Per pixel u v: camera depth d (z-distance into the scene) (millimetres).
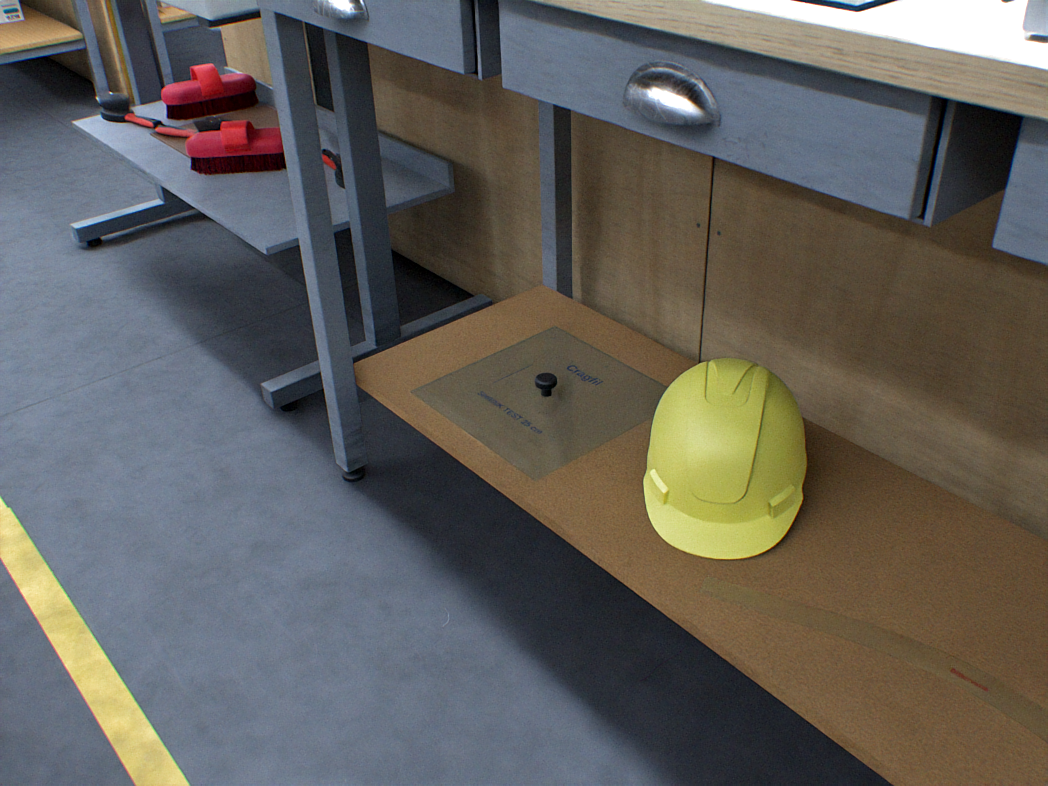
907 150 677
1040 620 1156
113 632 1466
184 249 2550
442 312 2104
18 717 1345
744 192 1548
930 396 1426
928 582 1211
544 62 924
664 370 1624
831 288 1488
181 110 2394
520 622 1452
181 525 1659
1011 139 727
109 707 1352
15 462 1821
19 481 1774
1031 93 574
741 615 1177
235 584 1539
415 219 2337
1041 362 1279
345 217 1892
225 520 1665
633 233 1777
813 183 745
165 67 3641
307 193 1450
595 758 1258
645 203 1726
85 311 2292
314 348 2119
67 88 3762
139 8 2421
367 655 1411
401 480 1736
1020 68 573
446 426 1516
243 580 1546
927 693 1076
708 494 1252
